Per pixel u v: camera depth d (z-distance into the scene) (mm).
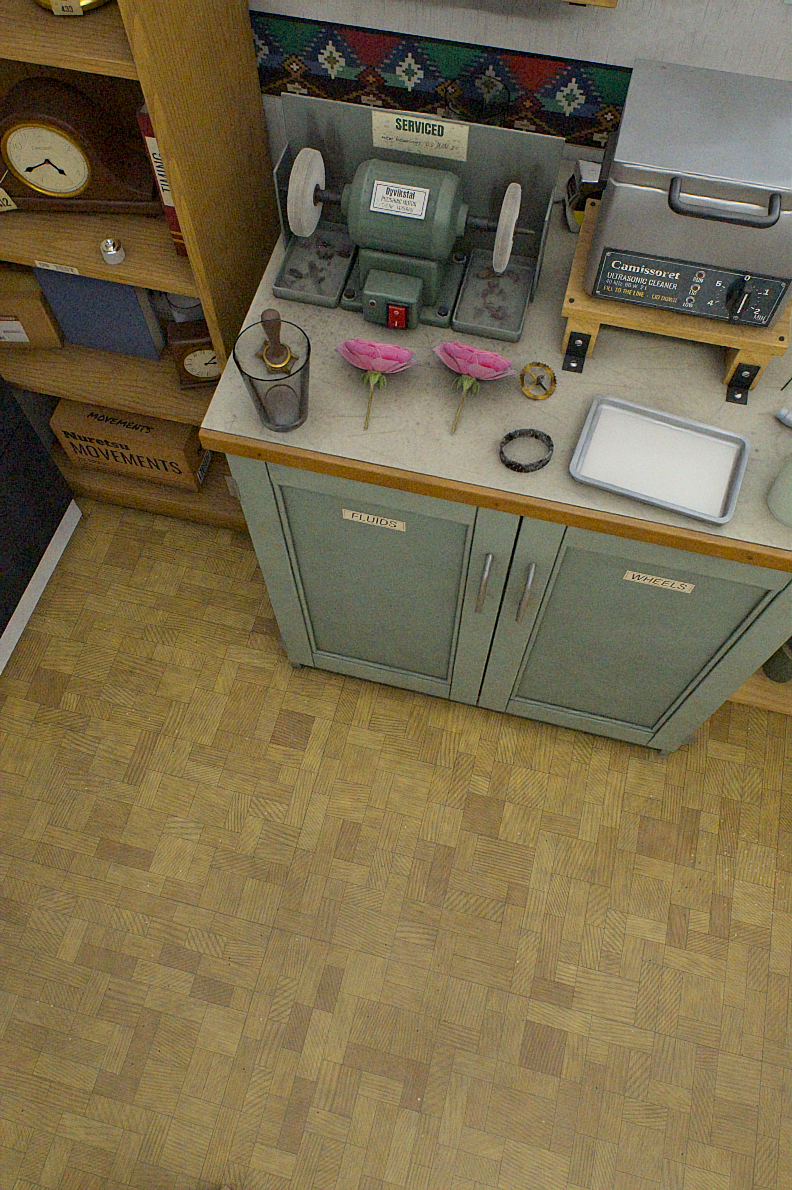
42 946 1713
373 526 1279
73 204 1391
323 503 1256
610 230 1009
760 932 1709
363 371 1183
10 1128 1587
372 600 1508
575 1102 1594
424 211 1075
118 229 1406
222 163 1286
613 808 1811
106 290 1587
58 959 1703
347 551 1369
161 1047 1638
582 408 1154
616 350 1193
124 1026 1654
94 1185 1549
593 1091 1601
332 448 1132
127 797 1832
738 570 1121
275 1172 1554
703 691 1473
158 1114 1593
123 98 1433
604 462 1114
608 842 1783
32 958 1705
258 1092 1606
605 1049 1628
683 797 1819
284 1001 1668
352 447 1133
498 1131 1576
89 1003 1671
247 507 1299
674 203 915
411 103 1333
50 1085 1614
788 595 1143
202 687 1930
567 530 1139
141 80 1047
